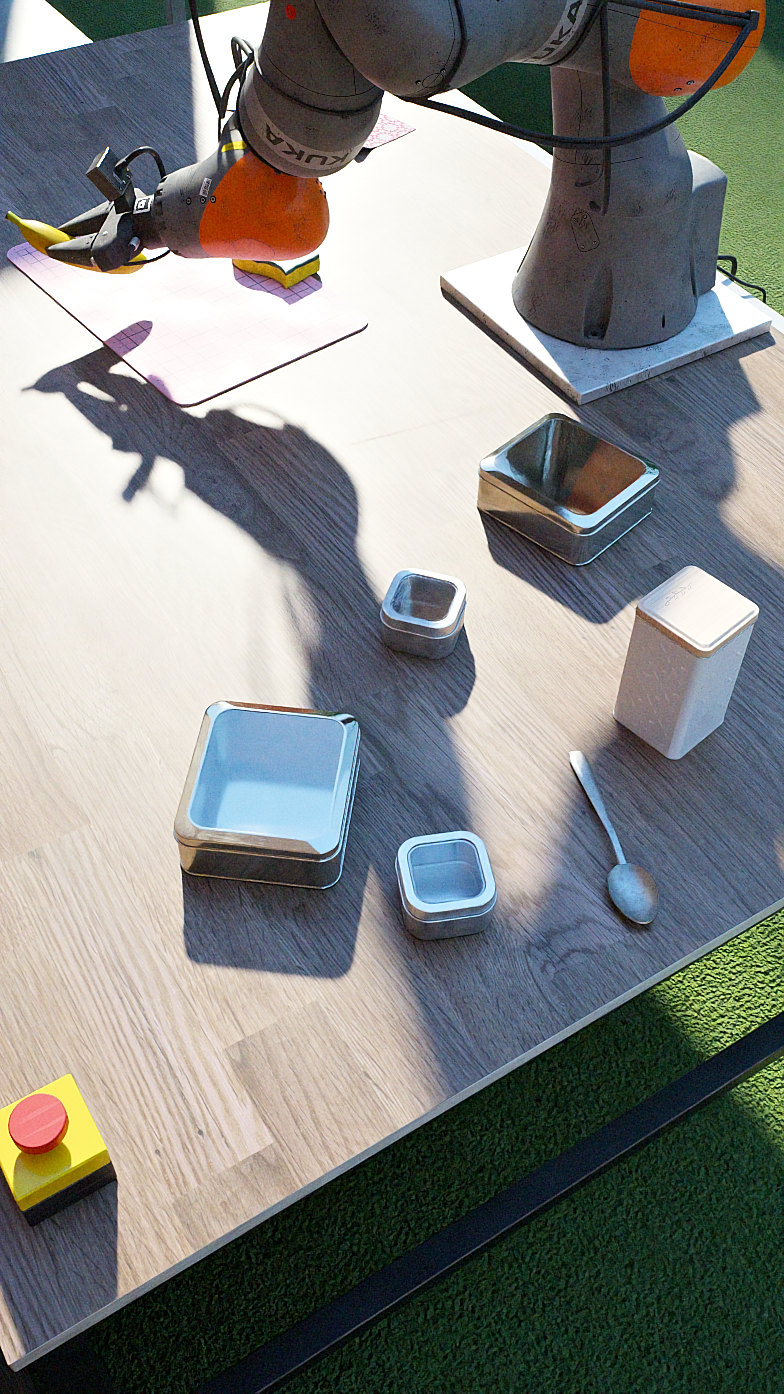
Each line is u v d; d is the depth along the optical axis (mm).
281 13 1222
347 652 1304
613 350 1623
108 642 1310
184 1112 989
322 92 1256
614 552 1406
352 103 1271
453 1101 1008
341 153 1323
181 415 1556
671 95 1423
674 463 1507
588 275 1581
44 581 1367
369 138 2014
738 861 1145
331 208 1880
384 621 1286
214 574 1377
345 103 1268
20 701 1257
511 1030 1036
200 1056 1019
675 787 1197
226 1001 1050
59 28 3401
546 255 1611
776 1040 1559
